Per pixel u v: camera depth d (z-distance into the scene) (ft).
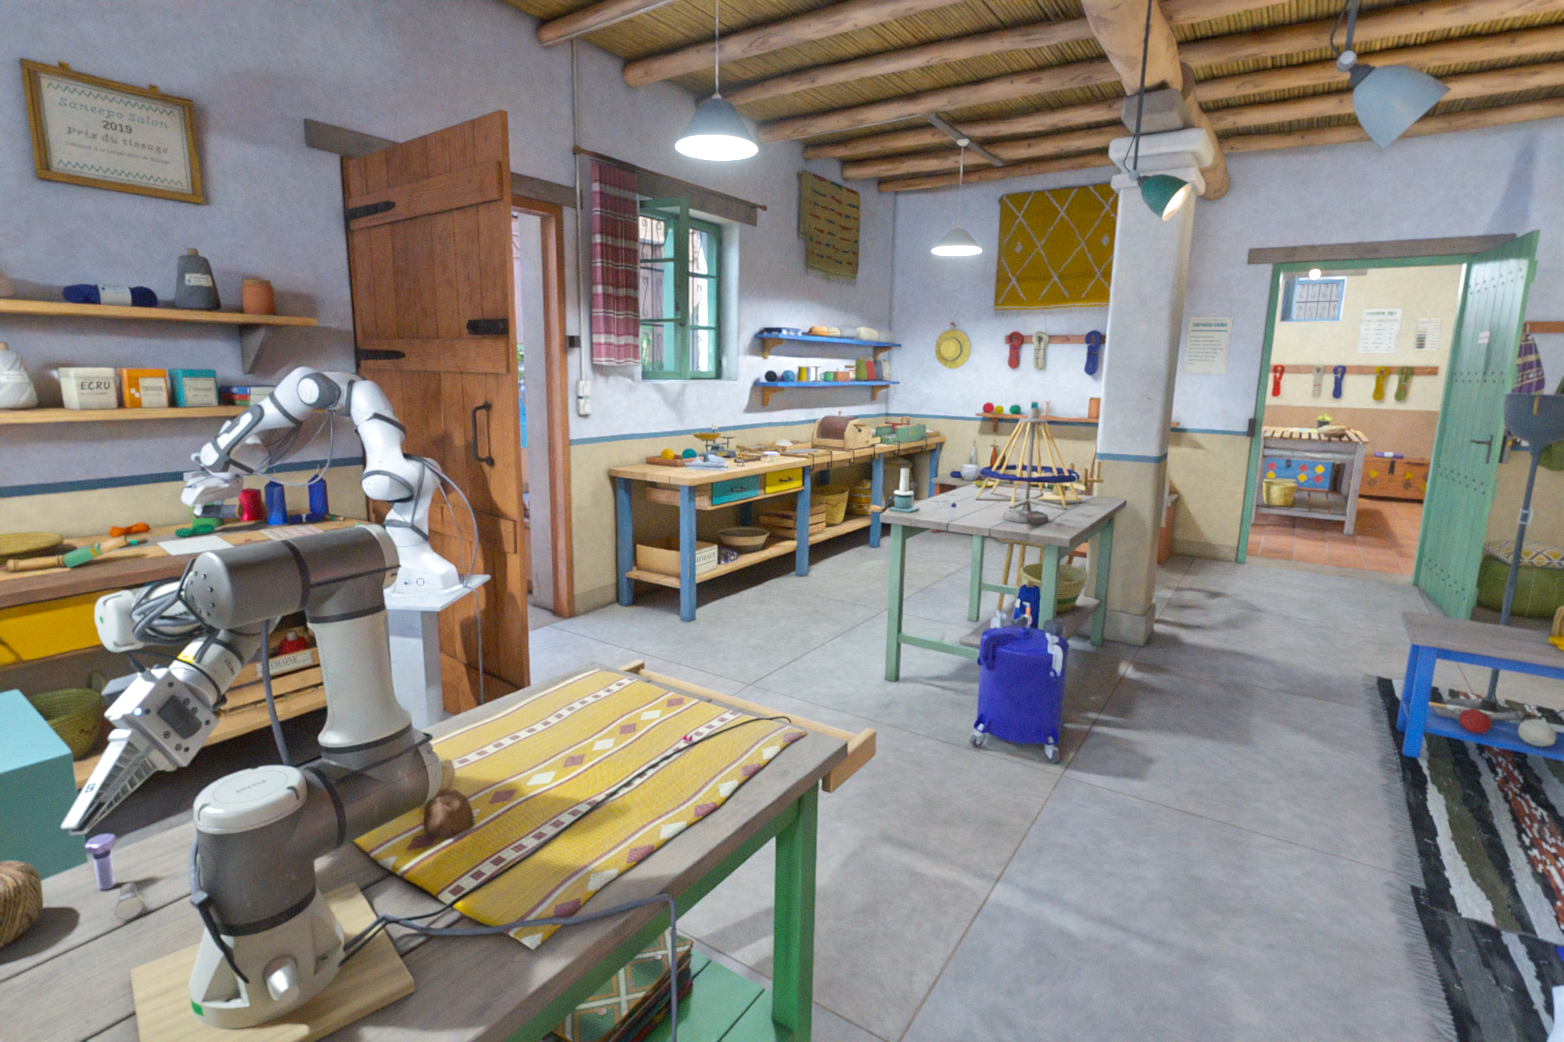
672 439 15.384
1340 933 6.265
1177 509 19.196
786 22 11.415
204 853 2.334
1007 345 20.944
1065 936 6.173
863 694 10.694
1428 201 15.854
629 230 13.368
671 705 4.706
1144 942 6.124
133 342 8.167
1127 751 9.218
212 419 8.838
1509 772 8.857
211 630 2.431
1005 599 15.278
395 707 2.779
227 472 7.603
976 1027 5.301
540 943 2.768
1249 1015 5.444
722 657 11.944
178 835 3.359
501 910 2.914
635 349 13.804
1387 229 16.270
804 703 10.369
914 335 22.366
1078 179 19.418
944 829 7.583
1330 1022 5.398
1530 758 9.195
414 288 9.023
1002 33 11.648
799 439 19.313
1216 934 6.227
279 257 9.219
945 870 6.961
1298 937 6.211
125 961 2.655
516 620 8.550
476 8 10.934
